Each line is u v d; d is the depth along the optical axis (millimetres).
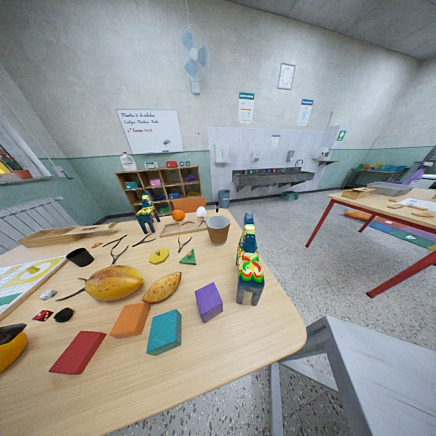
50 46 1080
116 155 1704
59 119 1359
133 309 234
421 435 120
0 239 879
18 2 924
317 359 556
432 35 1555
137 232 556
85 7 1018
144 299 258
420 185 1744
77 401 153
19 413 144
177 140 1788
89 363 185
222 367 179
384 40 1639
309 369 460
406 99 2241
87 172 1721
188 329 225
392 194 844
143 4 1086
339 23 1423
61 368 168
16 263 395
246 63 1503
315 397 461
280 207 2323
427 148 2113
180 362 186
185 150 1904
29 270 335
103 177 1811
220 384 165
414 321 653
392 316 684
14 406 148
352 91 2006
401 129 2365
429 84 1982
